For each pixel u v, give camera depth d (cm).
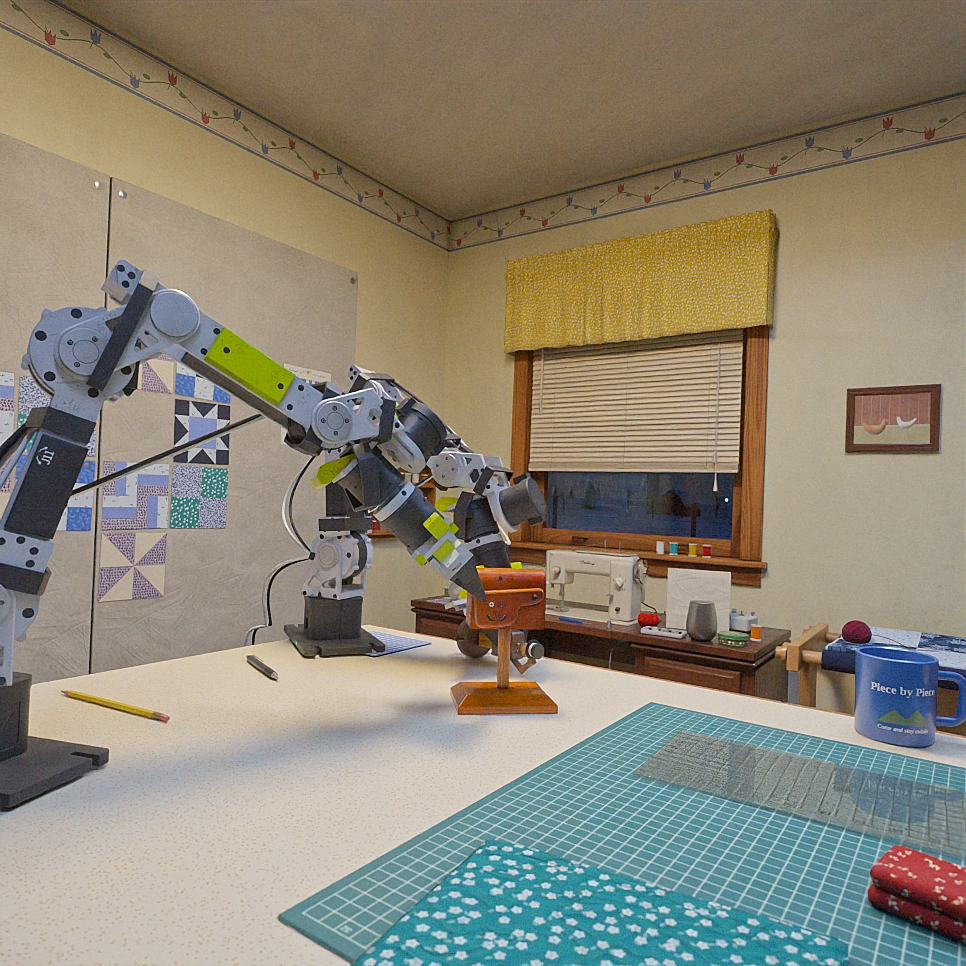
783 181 236.2
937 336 209.4
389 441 80.4
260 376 70.2
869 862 49.9
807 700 198.3
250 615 231.9
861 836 53.8
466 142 253.0
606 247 264.7
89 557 189.3
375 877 45.5
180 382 209.3
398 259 292.4
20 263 174.0
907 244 214.6
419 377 305.2
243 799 56.9
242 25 193.7
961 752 74.6
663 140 246.5
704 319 241.9
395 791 59.5
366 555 115.9
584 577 275.0
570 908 41.4
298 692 87.6
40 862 46.4
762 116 229.0
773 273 235.8
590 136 245.6
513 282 289.1
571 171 272.3
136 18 192.4
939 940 41.1
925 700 75.5
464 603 97.8
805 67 202.8
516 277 287.8
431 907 41.2
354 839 51.0
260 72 215.2
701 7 180.0
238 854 48.3
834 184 227.0
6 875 44.7
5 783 54.9
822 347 227.6
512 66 207.5
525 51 200.3
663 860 49.1
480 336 308.0
